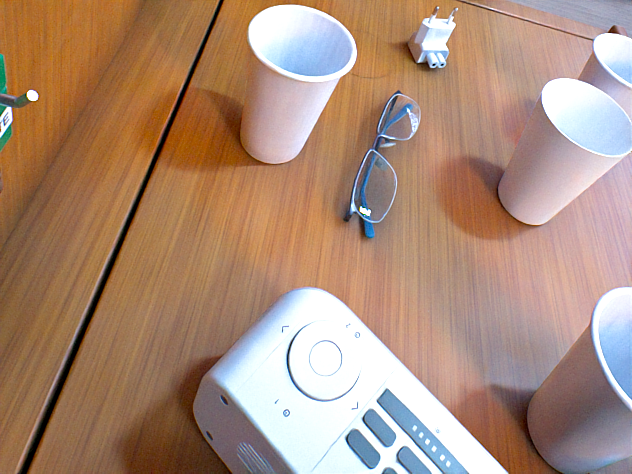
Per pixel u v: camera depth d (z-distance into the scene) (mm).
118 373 314
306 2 592
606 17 2461
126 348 324
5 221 334
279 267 384
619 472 357
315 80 375
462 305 405
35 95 197
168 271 361
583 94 464
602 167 416
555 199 445
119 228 370
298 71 450
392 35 596
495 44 640
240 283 369
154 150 418
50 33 321
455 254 432
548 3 2396
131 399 308
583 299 438
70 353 318
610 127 456
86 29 380
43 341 314
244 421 263
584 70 519
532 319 413
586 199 514
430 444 268
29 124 328
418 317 389
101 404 302
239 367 272
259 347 280
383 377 283
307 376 274
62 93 369
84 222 366
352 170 459
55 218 363
